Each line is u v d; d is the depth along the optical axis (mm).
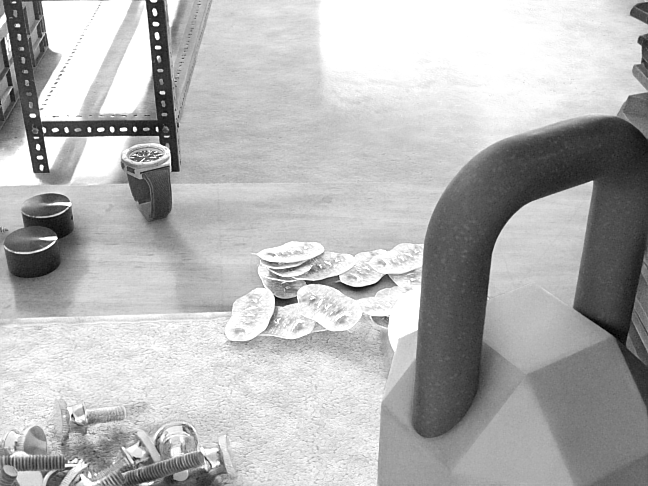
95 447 449
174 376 491
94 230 617
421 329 334
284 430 458
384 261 575
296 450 447
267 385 485
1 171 2326
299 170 2321
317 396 478
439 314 324
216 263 585
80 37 2704
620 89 2709
